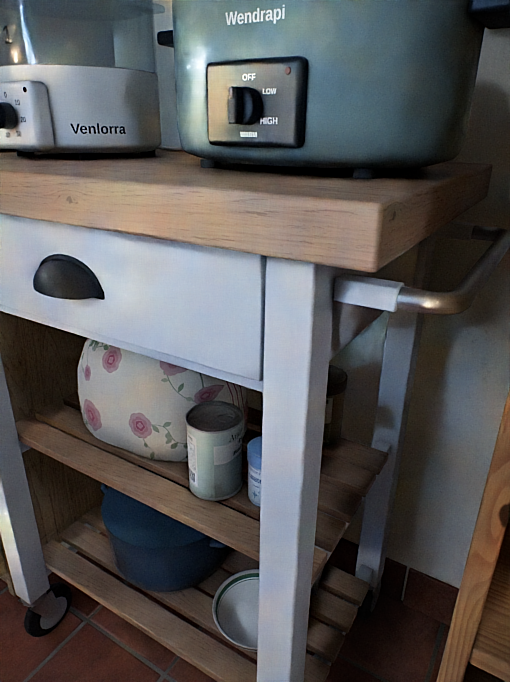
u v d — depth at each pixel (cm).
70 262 50.8
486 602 50.6
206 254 41.7
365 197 32.9
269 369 42.4
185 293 44.4
